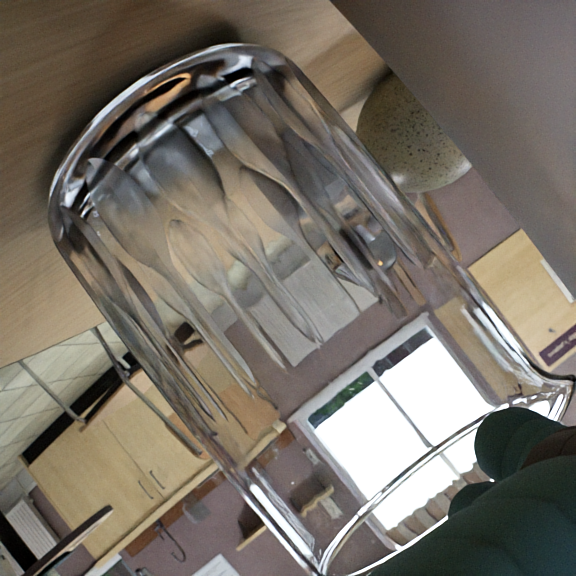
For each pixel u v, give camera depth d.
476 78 0.131
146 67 0.155
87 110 0.153
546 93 0.127
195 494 4.595
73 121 0.152
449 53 0.130
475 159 0.148
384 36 0.137
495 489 0.055
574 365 4.760
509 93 0.130
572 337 4.710
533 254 4.622
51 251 0.213
